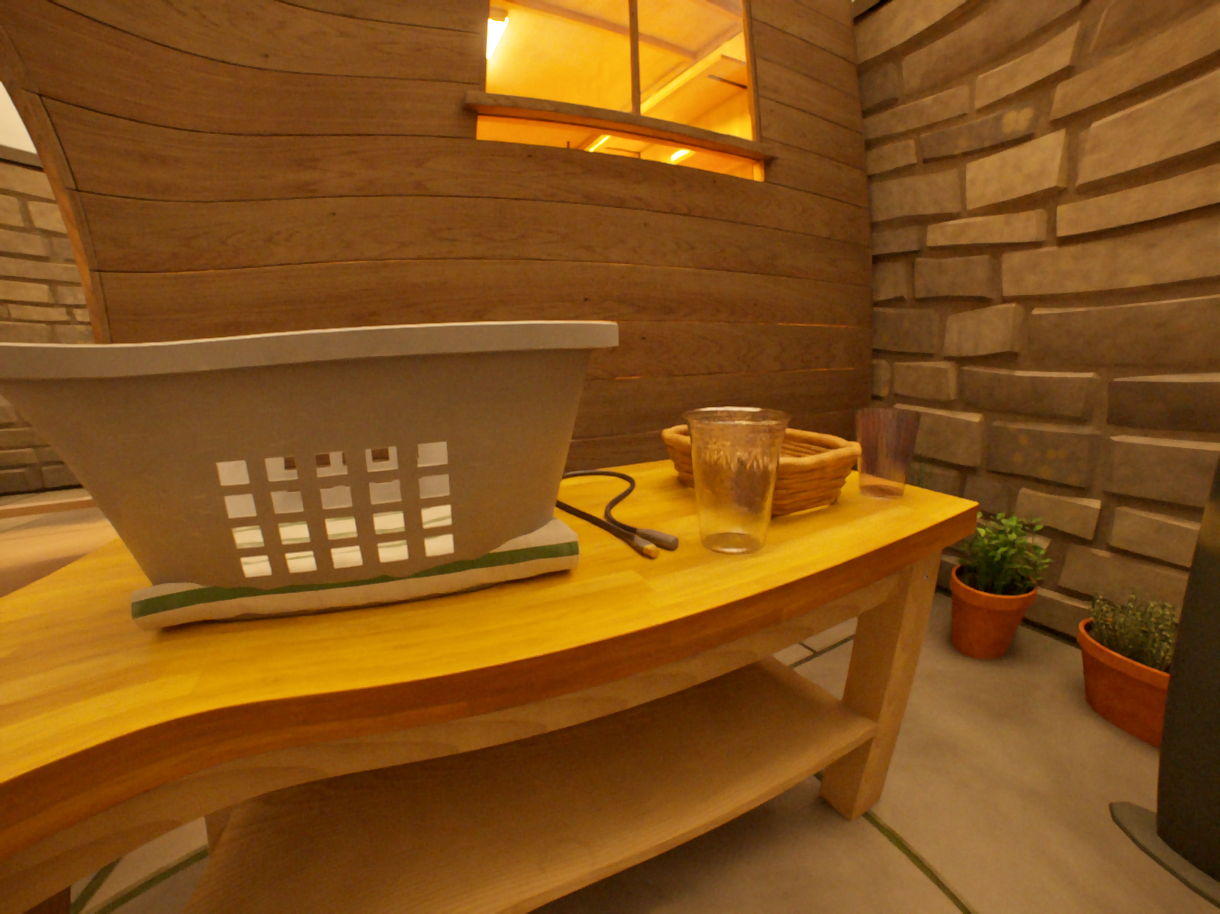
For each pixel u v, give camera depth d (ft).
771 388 4.179
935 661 3.168
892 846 1.841
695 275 3.715
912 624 1.834
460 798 1.579
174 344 0.752
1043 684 2.734
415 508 1.127
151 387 0.791
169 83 2.132
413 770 1.696
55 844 0.778
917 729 2.531
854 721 1.916
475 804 1.556
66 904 0.930
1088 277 2.910
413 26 2.600
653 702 2.196
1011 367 3.535
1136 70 2.673
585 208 3.284
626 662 1.096
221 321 2.415
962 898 1.670
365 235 2.721
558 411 1.256
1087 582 3.030
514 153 3.027
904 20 3.791
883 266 4.579
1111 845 1.887
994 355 3.648
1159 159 2.597
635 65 3.288
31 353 0.672
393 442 1.059
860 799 1.968
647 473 2.446
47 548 5.081
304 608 1.066
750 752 1.819
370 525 1.091
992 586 3.239
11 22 1.958
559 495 2.118
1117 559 2.885
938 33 3.606
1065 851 1.841
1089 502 3.010
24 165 6.978
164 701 0.732
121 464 0.814
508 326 1.035
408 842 1.361
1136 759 2.249
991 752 2.274
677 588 1.285
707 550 1.521
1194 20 2.540
